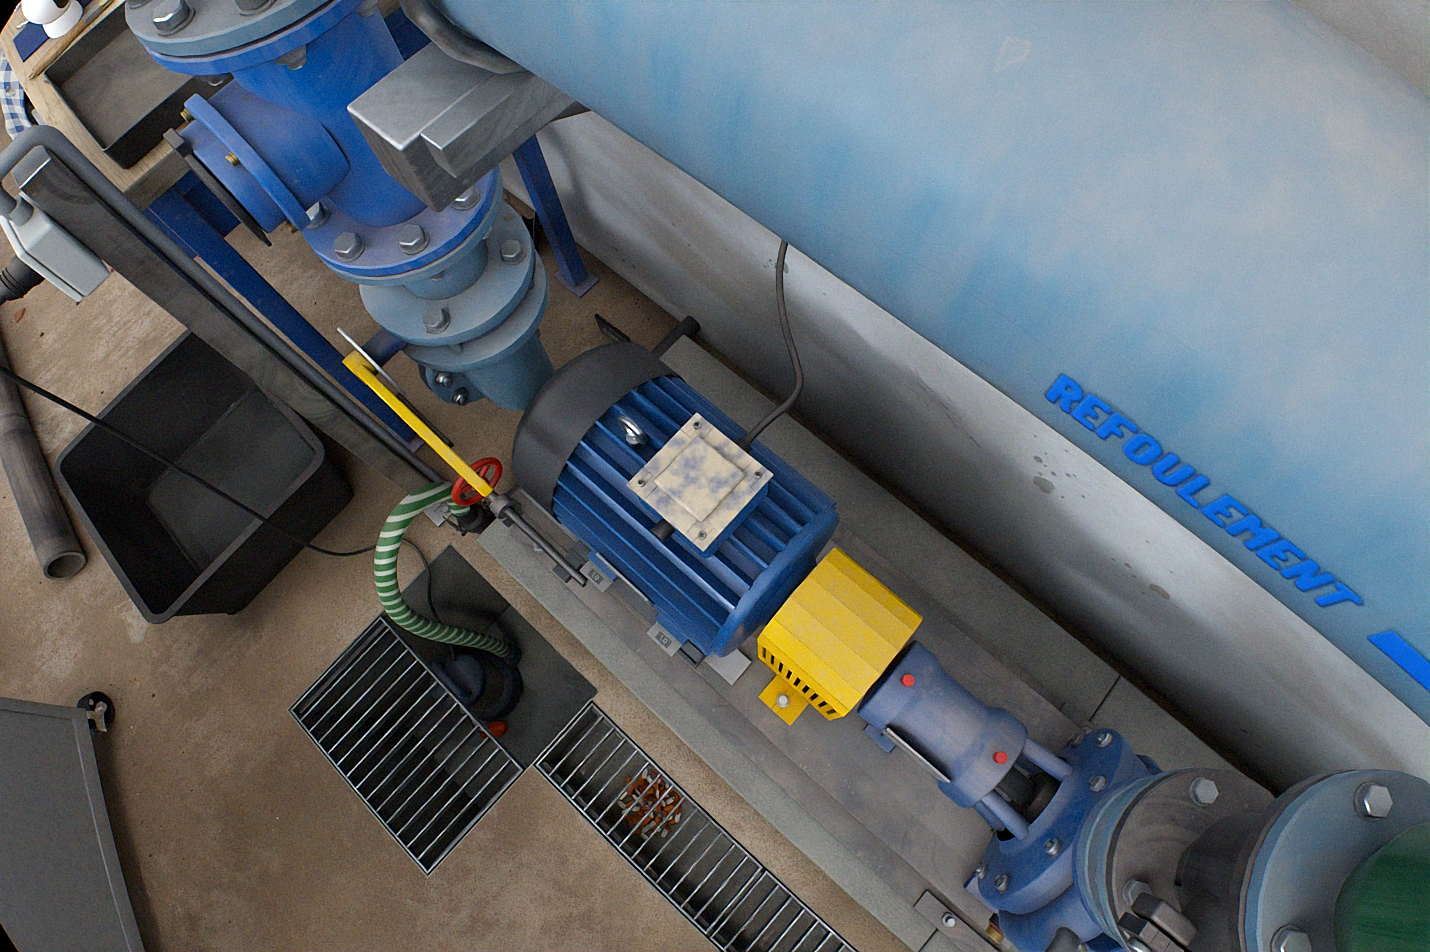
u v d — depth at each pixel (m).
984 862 0.872
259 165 0.559
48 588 1.446
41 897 0.961
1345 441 0.124
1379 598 0.134
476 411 1.547
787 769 1.095
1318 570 0.140
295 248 1.720
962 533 1.395
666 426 0.892
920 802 0.986
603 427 0.879
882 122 0.150
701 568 0.847
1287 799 0.417
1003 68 0.135
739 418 1.300
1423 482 0.118
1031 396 0.174
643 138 0.212
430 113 0.274
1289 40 0.122
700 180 0.216
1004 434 1.031
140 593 1.214
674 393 0.941
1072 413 0.163
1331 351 0.120
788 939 1.312
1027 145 0.137
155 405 1.411
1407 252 0.112
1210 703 1.179
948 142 0.144
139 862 1.251
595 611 1.187
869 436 1.359
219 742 1.329
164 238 0.716
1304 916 0.375
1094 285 0.140
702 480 0.782
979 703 0.853
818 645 0.829
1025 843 0.780
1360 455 0.123
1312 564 0.141
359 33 0.552
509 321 0.924
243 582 1.345
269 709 1.349
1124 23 0.127
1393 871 0.323
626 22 0.176
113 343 1.655
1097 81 0.129
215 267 0.934
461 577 1.581
